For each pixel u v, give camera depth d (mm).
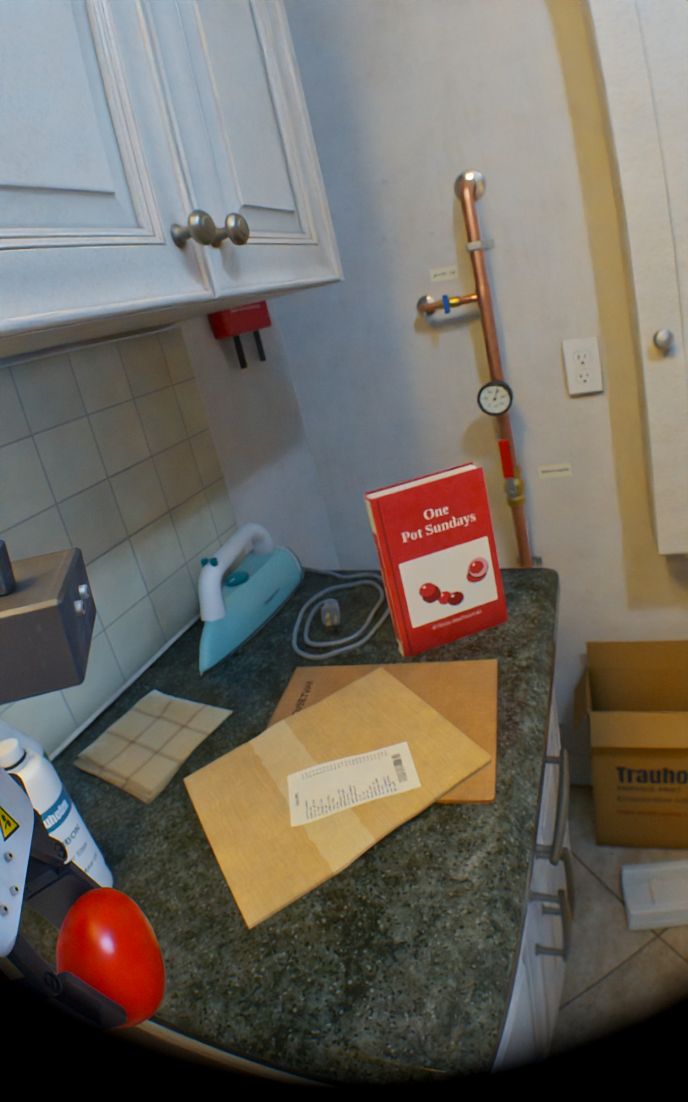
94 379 836
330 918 432
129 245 468
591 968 999
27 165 377
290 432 1374
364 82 1138
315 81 1171
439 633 768
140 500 896
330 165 1217
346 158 1201
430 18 1055
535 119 1051
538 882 713
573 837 1321
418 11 1057
